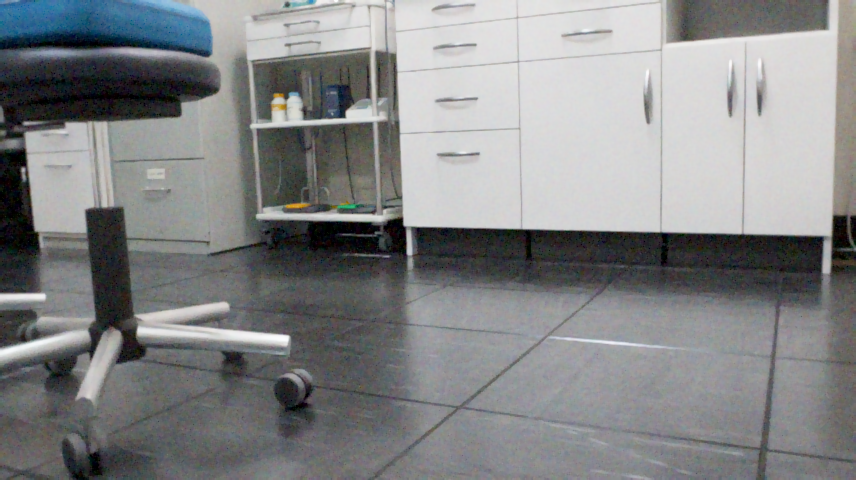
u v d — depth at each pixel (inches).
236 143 108.43
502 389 43.44
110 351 38.04
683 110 78.24
